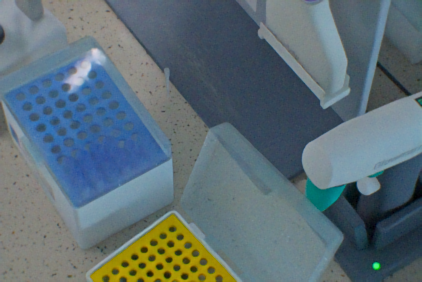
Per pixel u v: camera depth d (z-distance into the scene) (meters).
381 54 0.968
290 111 0.925
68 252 0.862
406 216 0.825
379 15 0.782
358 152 0.717
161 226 0.827
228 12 0.981
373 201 0.826
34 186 0.894
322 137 0.722
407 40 0.947
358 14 0.806
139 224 0.876
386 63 0.963
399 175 0.784
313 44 0.789
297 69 0.832
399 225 0.828
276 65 0.951
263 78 0.943
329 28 0.782
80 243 0.854
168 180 0.851
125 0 0.987
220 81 0.941
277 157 0.901
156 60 0.953
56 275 0.852
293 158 0.901
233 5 0.985
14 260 0.858
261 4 0.942
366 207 0.840
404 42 0.953
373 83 0.951
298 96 0.934
